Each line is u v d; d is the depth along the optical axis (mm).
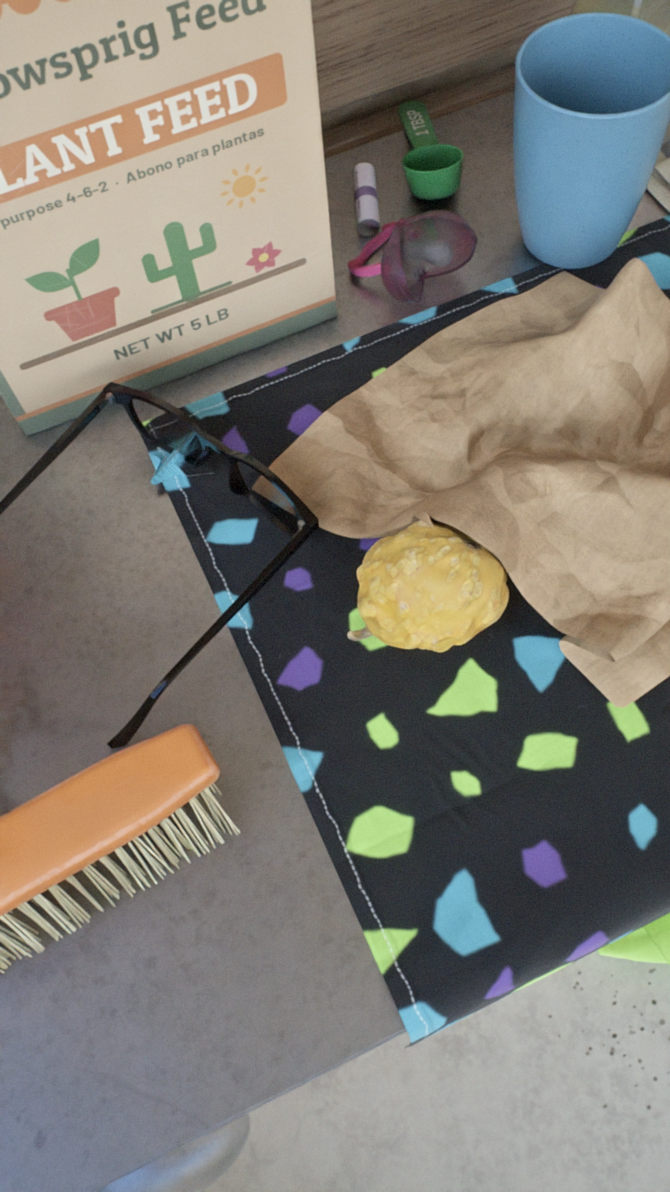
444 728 478
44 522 536
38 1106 416
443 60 667
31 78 388
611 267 597
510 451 512
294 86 443
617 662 483
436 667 492
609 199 536
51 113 404
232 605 470
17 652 504
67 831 403
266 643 500
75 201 443
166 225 477
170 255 493
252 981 434
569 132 499
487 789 465
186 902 449
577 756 470
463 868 450
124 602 514
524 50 517
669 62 516
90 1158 407
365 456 536
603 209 542
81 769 477
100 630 508
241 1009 429
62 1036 427
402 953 434
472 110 659
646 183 547
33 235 449
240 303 543
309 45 429
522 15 664
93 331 514
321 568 517
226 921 445
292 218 508
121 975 436
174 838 440
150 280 501
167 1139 409
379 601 451
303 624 504
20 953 442
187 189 464
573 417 527
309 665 495
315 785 469
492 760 471
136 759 416
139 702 490
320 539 525
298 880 451
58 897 426
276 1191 1160
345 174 638
